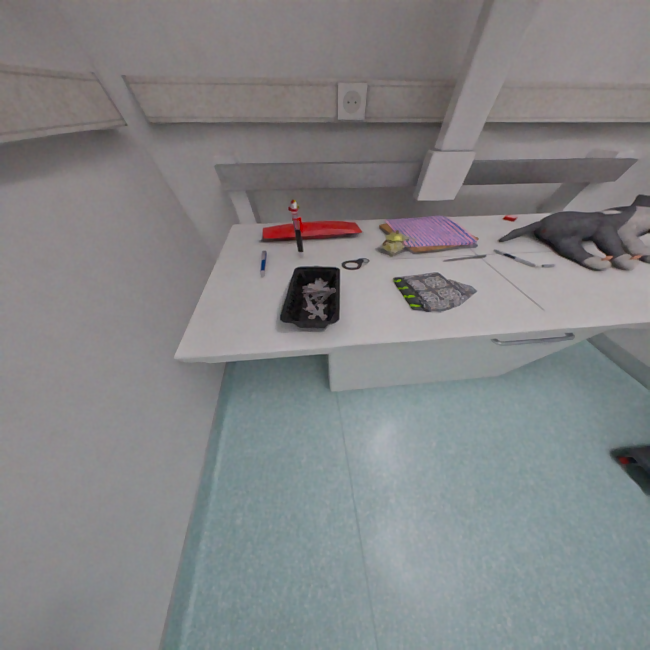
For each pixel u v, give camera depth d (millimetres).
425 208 990
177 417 693
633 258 539
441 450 914
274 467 869
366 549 712
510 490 821
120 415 505
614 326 435
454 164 672
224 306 456
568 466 876
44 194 411
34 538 339
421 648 584
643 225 595
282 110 630
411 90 620
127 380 534
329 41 555
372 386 1066
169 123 659
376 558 698
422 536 734
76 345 432
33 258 382
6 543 311
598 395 1088
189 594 640
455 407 1042
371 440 940
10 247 354
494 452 910
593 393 1096
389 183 751
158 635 530
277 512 774
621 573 678
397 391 1098
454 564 690
